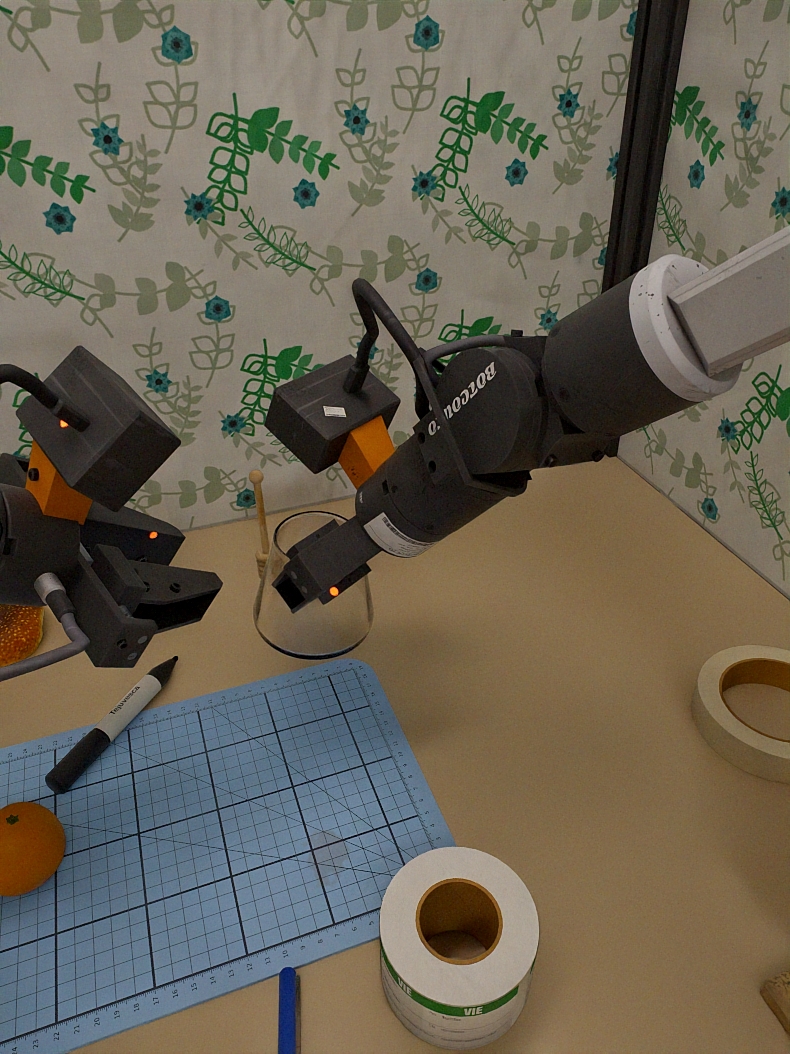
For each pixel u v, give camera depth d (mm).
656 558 726
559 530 766
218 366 698
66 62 545
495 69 642
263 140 613
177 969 430
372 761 542
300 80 599
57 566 374
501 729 565
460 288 737
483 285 743
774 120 584
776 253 256
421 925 416
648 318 291
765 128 593
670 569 712
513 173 694
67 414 342
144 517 472
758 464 675
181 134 592
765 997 410
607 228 755
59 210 591
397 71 618
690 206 686
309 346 717
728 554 728
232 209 632
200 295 660
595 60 666
